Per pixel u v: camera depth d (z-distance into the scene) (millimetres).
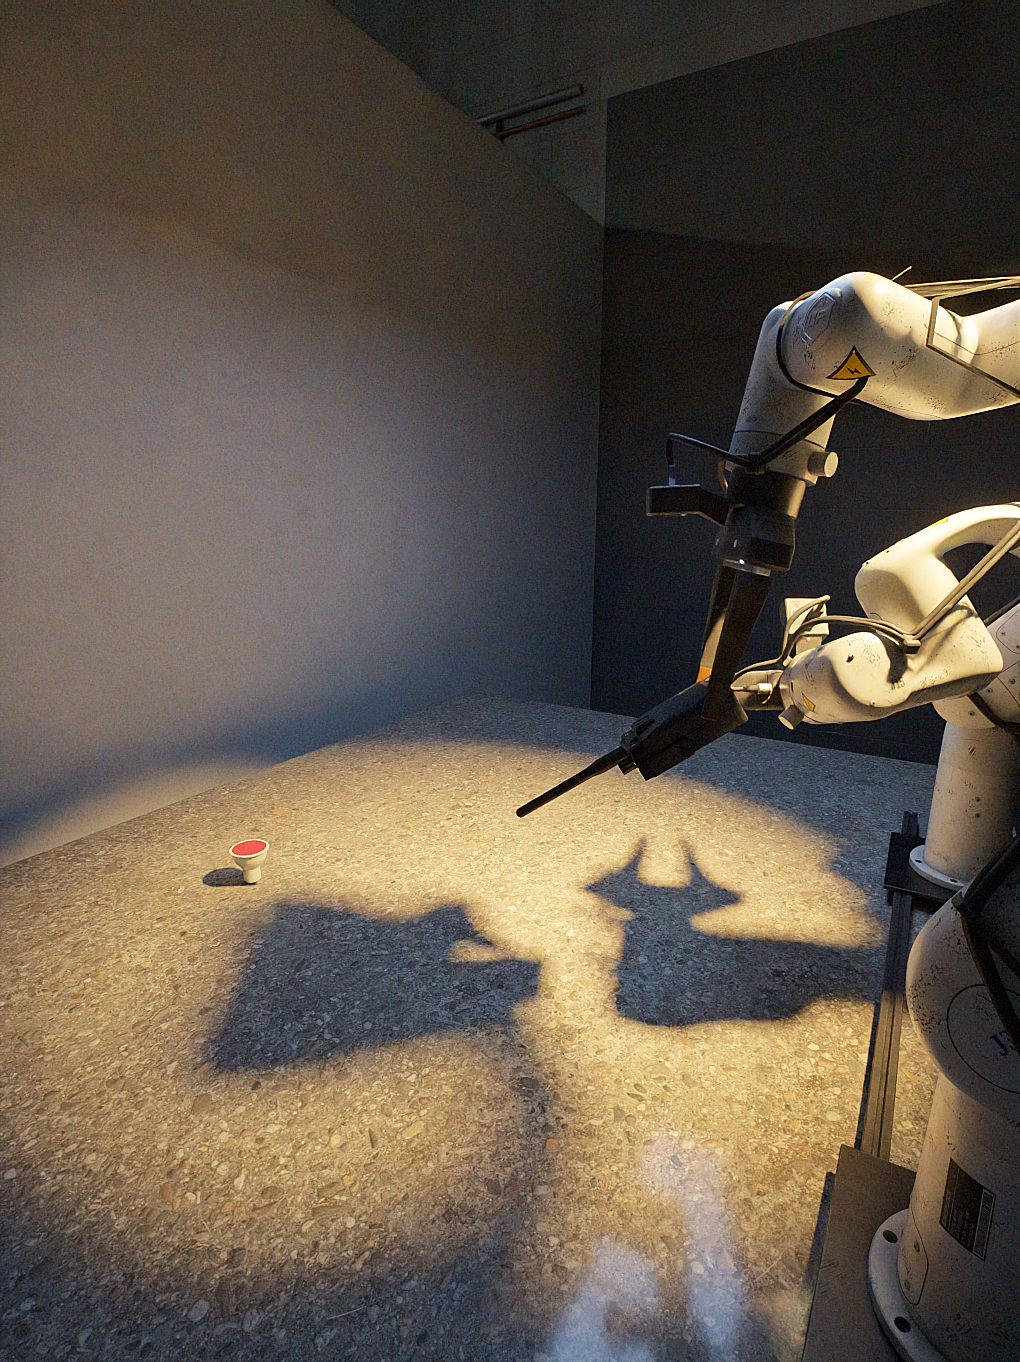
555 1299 425
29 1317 405
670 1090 589
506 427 2182
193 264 1236
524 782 1277
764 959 767
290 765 1353
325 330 1518
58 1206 477
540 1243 460
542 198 2183
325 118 1434
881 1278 402
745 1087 592
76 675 1161
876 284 439
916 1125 551
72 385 1093
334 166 1473
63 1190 489
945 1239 355
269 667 1512
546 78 2554
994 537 579
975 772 832
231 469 1365
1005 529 561
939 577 559
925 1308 369
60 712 1146
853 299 440
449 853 1008
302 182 1410
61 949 770
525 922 838
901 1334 372
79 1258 442
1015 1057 250
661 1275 439
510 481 2243
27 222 1003
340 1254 451
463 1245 459
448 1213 481
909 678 556
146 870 948
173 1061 614
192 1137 537
